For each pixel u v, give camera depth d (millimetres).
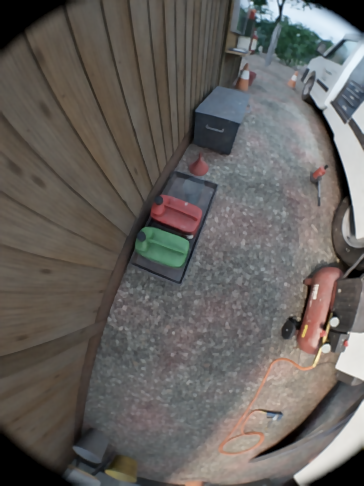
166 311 830
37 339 267
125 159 494
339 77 544
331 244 965
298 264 915
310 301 672
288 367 719
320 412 511
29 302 249
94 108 255
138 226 855
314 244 958
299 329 727
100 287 636
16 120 95
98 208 463
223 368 738
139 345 767
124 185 568
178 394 678
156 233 768
